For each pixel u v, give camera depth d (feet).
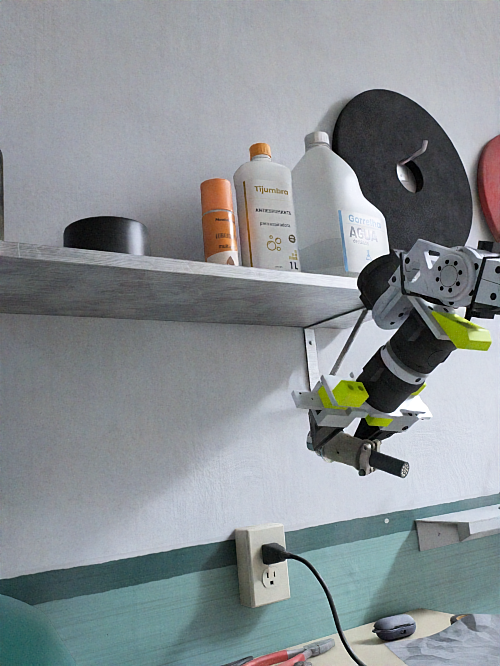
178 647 3.103
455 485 4.415
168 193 3.619
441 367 4.593
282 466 3.657
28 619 1.577
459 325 2.043
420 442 4.314
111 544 3.030
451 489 4.385
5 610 1.601
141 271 2.523
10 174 3.137
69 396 3.069
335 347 4.068
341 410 2.338
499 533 4.563
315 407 2.286
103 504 3.050
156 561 3.133
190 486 3.317
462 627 3.330
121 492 3.110
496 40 5.991
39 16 3.405
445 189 4.899
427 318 2.110
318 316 3.667
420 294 2.139
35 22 3.385
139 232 2.796
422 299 2.185
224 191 3.196
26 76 3.291
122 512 3.092
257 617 3.370
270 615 3.414
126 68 3.641
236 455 3.506
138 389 3.271
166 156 3.665
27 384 2.973
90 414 3.107
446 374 4.607
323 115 4.467
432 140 4.957
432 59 5.346
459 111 5.408
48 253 2.300
